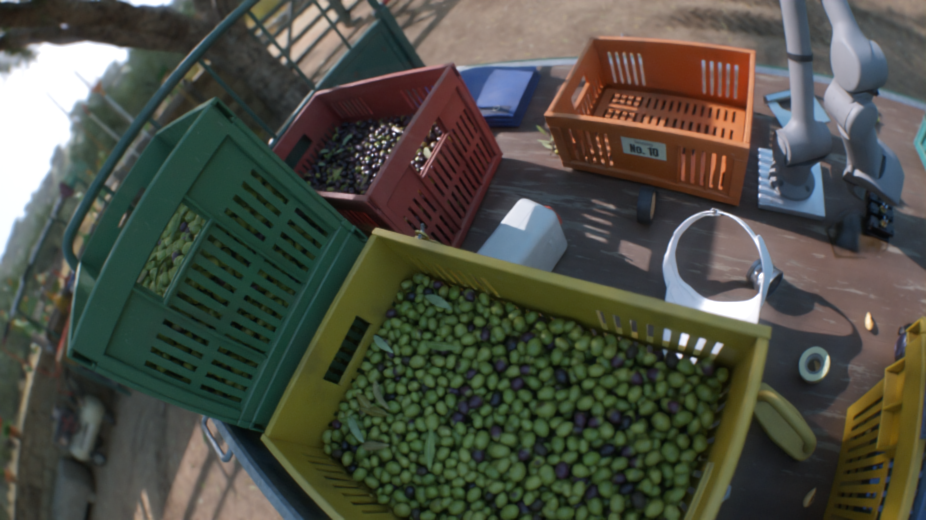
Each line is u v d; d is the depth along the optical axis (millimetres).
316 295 546
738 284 539
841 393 351
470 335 495
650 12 2021
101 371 286
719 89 756
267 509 1365
